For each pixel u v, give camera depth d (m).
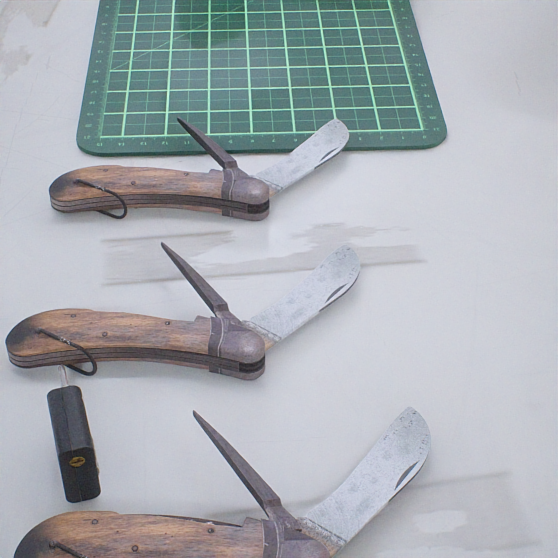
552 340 0.516
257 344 0.488
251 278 0.550
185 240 0.573
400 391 0.491
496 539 0.431
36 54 0.722
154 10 0.762
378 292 0.542
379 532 0.433
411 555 0.425
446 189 0.608
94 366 0.489
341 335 0.519
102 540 0.409
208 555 0.405
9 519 0.438
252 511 0.441
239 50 0.719
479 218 0.588
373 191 0.607
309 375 0.499
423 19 0.760
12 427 0.475
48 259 0.561
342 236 0.576
